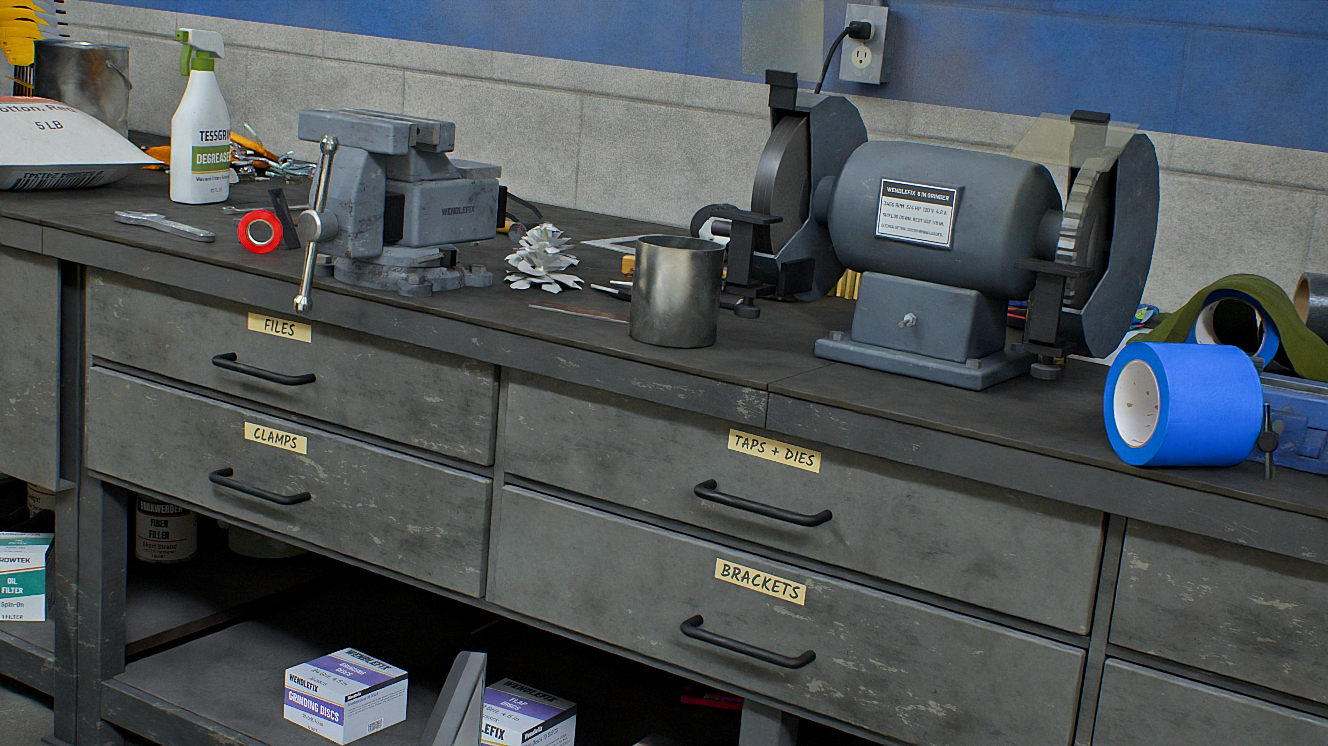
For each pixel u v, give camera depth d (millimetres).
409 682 2556
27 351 2380
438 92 3023
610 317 1944
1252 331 2024
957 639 1659
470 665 1449
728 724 2512
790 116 1861
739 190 2717
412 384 1997
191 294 2181
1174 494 1494
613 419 1846
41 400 2380
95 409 2319
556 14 2860
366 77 3109
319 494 2108
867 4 2549
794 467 1730
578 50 2846
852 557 1709
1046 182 1752
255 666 2562
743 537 1777
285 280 2044
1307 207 2250
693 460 1797
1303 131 2239
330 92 3163
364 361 2033
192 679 2496
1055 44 2402
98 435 2323
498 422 1947
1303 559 1442
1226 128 2292
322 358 2071
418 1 3017
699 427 1786
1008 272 1735
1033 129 2438
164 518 2930
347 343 2044
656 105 2778
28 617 2652
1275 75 2247
